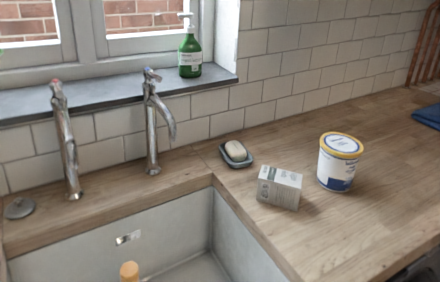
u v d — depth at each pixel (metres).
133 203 0.852
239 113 1.154
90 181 0.901
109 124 0.914
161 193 0.889
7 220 0.768
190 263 1.015
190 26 0.987
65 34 0.936
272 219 0.806
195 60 1.016
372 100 1.476
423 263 1.033
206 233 1.036
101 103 0.856
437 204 0.887
